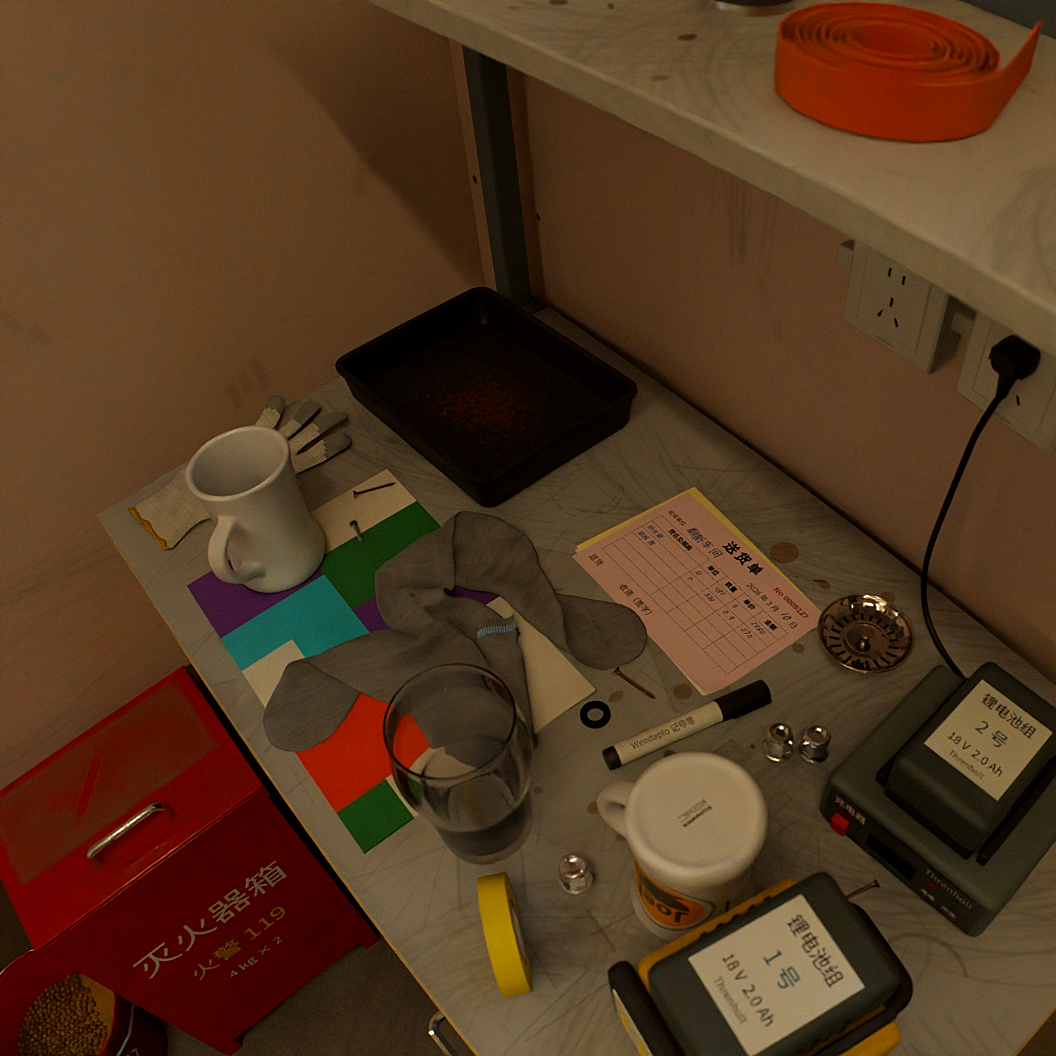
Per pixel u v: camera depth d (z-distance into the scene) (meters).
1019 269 0.308
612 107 0.391
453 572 0.794
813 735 0.697
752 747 0.728
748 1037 0.459
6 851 0.980
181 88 0.724
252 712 0.727
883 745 0.661
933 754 0.597
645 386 0.944
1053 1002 0.632
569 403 0.920
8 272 0.722
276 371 0.998
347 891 1.544
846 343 0.739
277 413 0.896
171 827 1.007
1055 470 0.657
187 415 0.951
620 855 0.678
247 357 0.959
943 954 0.648
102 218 0.751
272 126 0.805
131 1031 1.248
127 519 0.833
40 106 0.655
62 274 0.758
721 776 0.578
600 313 0.978
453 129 0.942
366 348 0.903
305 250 0.921
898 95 0.339
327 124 0.841
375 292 1.021
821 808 0.686
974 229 0.321
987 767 0.593
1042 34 0.441
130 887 0.977
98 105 0.686
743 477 0.878
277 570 0.764
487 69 0.776
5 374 0.777
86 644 1.041
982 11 0.454
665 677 0.758
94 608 1.018
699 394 0.937
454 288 1.098
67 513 0.917
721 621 0.784
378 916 0.645
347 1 0.769
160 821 1.010
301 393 1.043
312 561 0.785
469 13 0.424
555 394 0.927
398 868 0.665
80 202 0.728
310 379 1.039
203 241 0.835
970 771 0.591
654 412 0.922
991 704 0.618
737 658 0.766
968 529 0.766
